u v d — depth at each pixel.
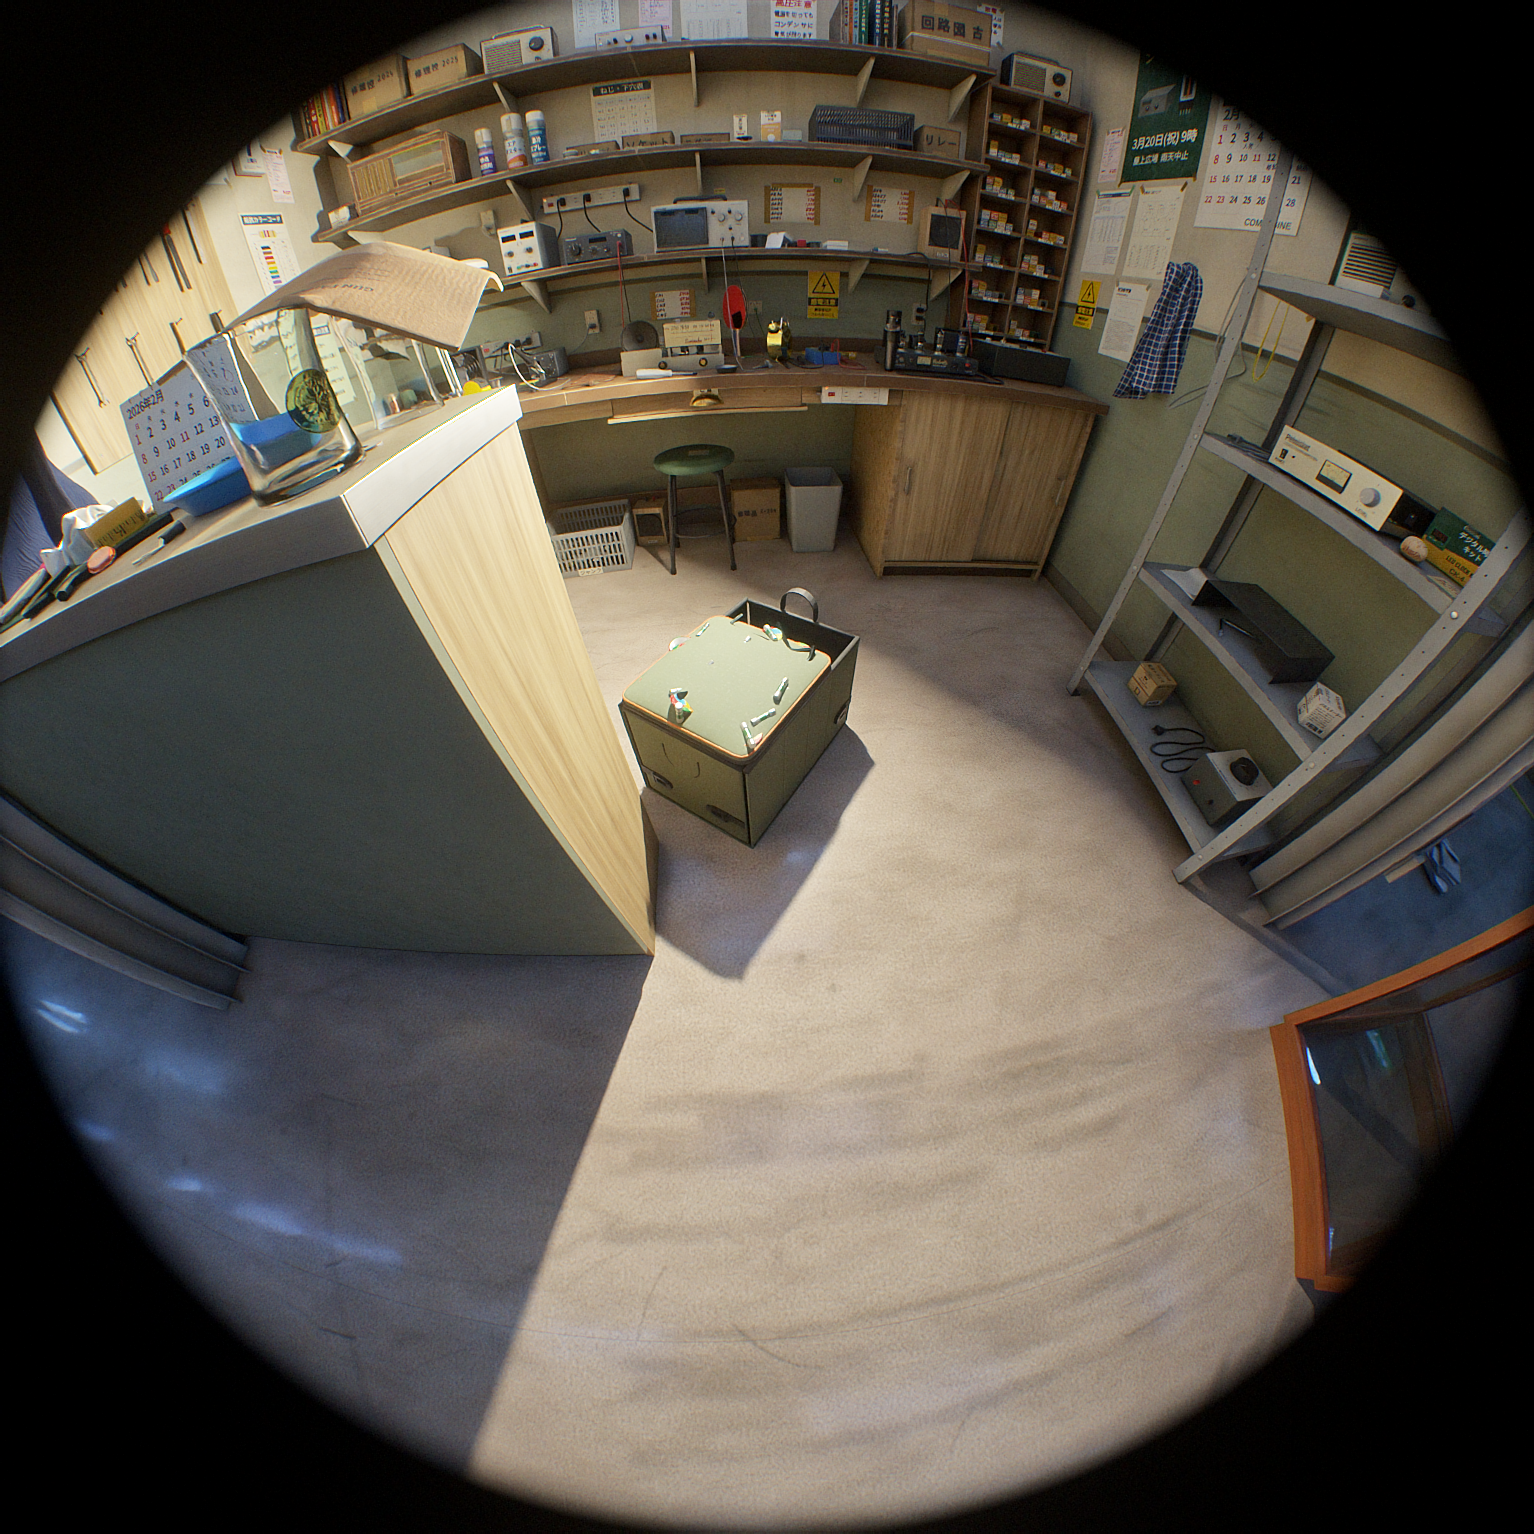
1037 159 0.970
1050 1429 0.327
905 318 1.497
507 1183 0.629
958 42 0.616
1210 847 0.869
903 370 1.283
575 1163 0.664
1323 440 0.628
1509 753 0.348
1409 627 0.538
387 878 0.569
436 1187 0.606
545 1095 0.737
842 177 1.094
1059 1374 0.391
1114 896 0.962
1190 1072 0.696
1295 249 0.490
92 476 0.458
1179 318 0.864
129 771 0.346
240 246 0.607
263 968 0.831
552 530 1.879
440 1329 0.440
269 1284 0.407
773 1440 0.366
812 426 1.842
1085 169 0.931
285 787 0.397
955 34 0.595
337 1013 0.792
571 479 1.920
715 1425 0.383
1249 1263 0.431
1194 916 0.909
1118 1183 0.591
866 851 1.069
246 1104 0.627
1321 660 0.695
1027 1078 0.740
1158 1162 0.600
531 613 0.469
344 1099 0.681
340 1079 0.705
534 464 1.790
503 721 0.402
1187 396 0.961
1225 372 0.633
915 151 0.933
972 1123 0.699
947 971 0.887
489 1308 0.481
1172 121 0.561
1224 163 0.516
